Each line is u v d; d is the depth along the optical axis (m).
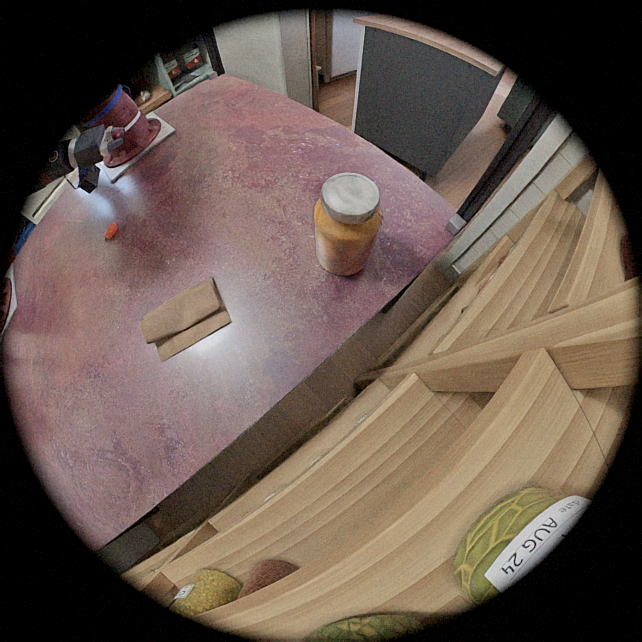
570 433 0.114
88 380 0.441
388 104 0.981
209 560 0.318
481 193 0.394
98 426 0.422
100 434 0.419
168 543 0.826
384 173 0.522
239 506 0.582
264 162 0.531
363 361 1.169
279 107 0.575
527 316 0.394
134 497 0.395
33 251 0.514
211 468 1.079
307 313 0.464
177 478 0.408
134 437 0.421
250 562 0.320
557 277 0.409
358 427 0.366
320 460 0.358
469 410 0.367
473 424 0.134
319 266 0.480
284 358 0.450
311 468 0.355
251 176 0.523
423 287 1.231
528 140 0.236
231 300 0.470
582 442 0.112
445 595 0.095
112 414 0.428
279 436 1.111
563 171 0.419
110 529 0.372
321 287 0.473
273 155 0.535
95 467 0.403
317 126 0.555
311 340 0.455
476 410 0.367
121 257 0.493
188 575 0.307
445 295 0.984
